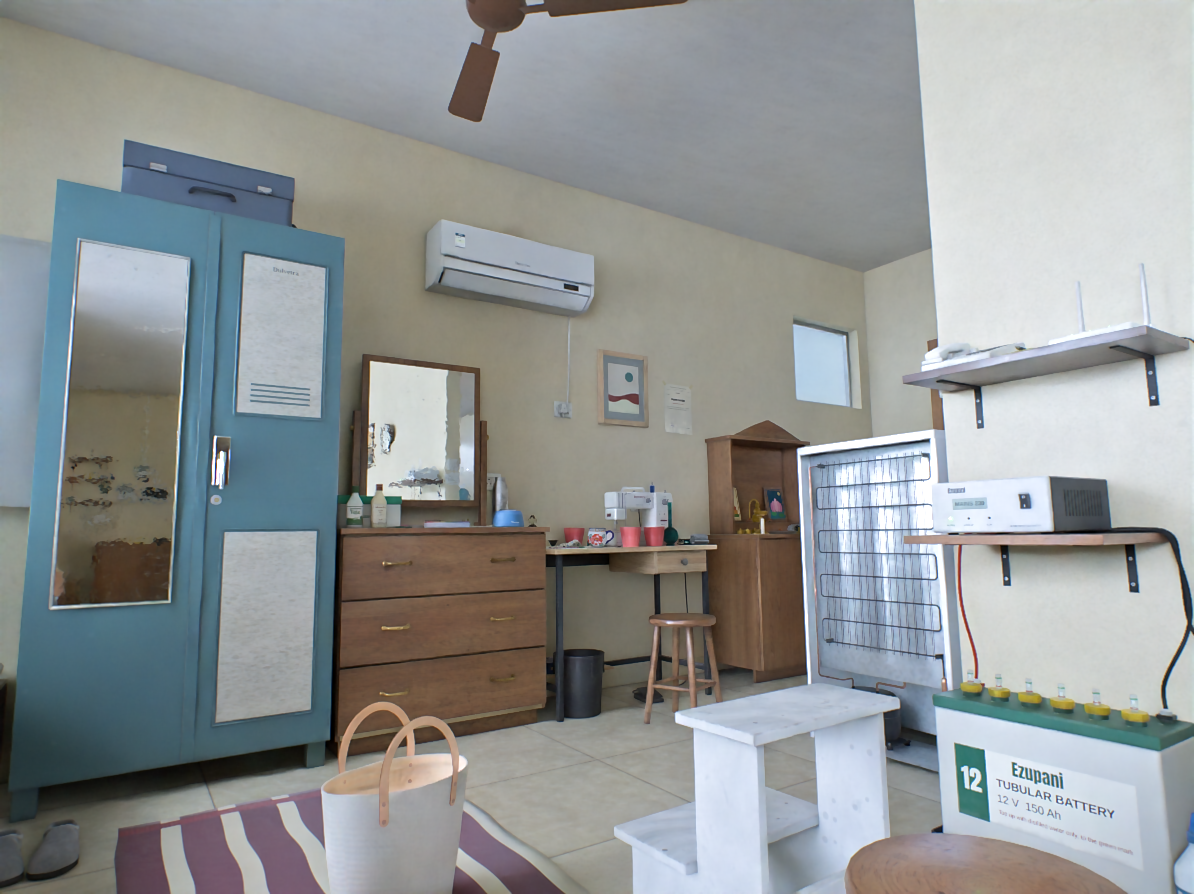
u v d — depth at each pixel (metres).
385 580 2.797
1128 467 1.750
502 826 2.035
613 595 3.928
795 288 5.048
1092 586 1.800
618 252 4.204
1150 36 1.761
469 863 1.798
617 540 3.552
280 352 2.637
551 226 3.963
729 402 4.573
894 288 5.269
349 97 3.219
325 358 2.721
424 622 2.864
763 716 1.242
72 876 1.770
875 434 5.335
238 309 2.572
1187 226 1.678
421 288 3.502
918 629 2.492
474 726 2.987
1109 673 1.759
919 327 5.084
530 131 3.511
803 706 1.308
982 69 2.113
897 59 3.013
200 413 2.469
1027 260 1.976
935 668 2.466
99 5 2.644
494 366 3.676
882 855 0.932
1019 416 1.970
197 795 2.317
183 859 1.843
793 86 3.186
